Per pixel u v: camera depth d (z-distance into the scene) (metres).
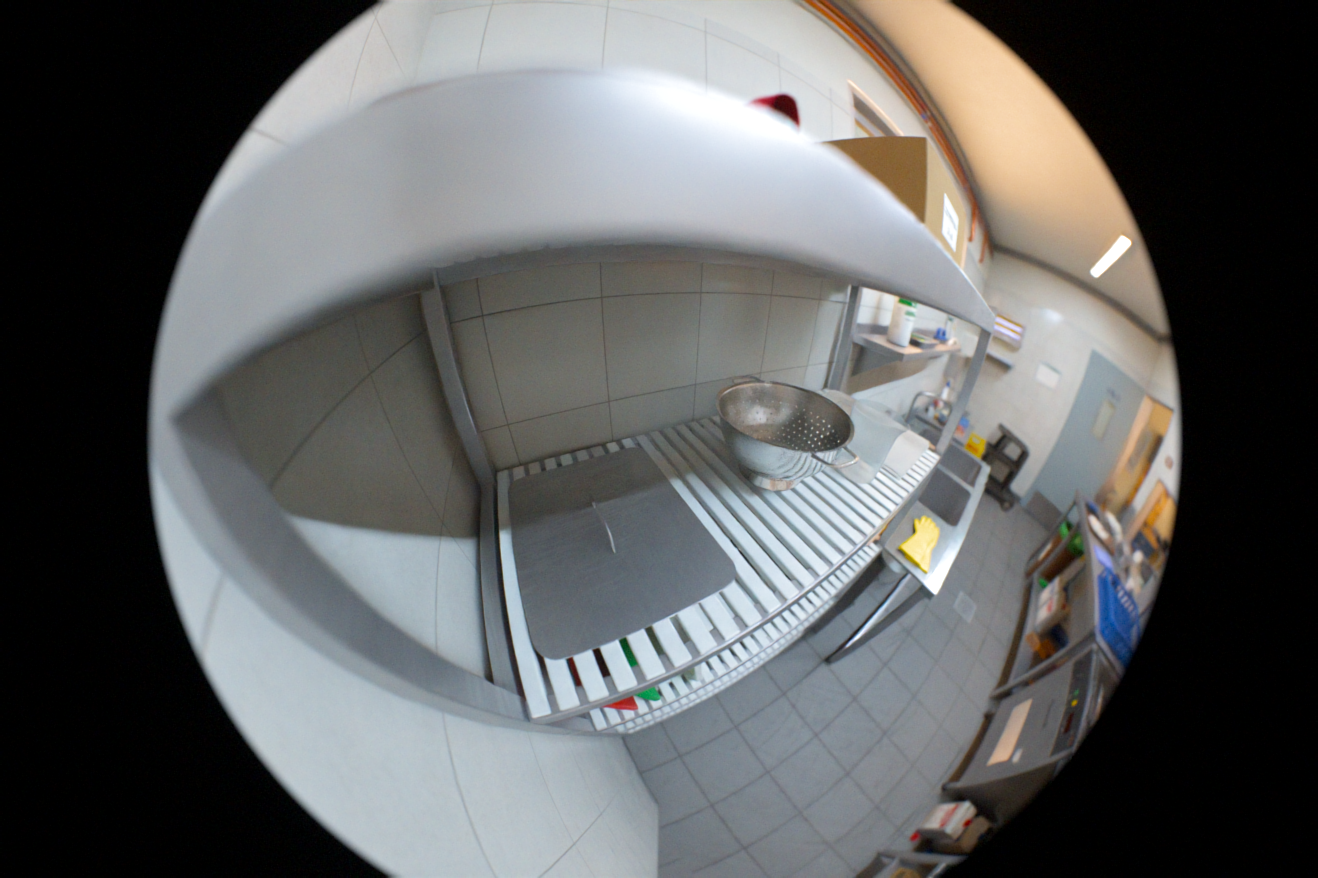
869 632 0.894
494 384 0.441
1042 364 1.357
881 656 1.093
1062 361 1.094
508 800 0.102
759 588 0.323
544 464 0.528
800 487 0.477
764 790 0.624
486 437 0.478
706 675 0.504
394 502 0.193
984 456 2.181
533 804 0.123
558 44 0.162
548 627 0.268
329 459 0.114
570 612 0.287
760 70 0.279
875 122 0.452
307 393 0.095
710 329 0.584
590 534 0.386
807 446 0.515
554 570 0.333
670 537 0.386
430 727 0.098
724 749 0.832
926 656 0.994
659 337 0.542
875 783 0.488
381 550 0.151
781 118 0.123
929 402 1.870
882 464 0.521
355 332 0.155
